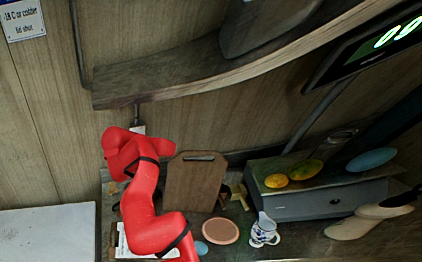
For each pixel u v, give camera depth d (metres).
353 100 1.172
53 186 1.540
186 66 0.884
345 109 1.191
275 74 1.060
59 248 1.348
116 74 0.958
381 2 0.784
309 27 0.796
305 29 0.798
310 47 0.804
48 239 1.397
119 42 0.964
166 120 1.188
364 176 1.057
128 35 0.949
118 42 0.964
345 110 1.194
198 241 1.094
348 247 1.026
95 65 1.021
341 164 1.105
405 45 0.997
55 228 1.431
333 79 1.016
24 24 0.941
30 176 1.488
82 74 1.031
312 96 1.134
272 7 0.899
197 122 1.189
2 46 0.992
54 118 1.203
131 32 0.944
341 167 1.098
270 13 0.888
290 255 1.042
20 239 1.435
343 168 1.093
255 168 1.186
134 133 0.780
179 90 0.847
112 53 0.988
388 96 1.187
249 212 1.188
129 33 0.946
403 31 0.973
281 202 1.097
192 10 0.918
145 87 0.867
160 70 0.908
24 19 0.933
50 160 1.393
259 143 1.266
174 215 0.587
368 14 0.791
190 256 0.589
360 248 1.019
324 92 1.131
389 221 1.061
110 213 1.346
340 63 0.989
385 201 0.937
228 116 1.164
